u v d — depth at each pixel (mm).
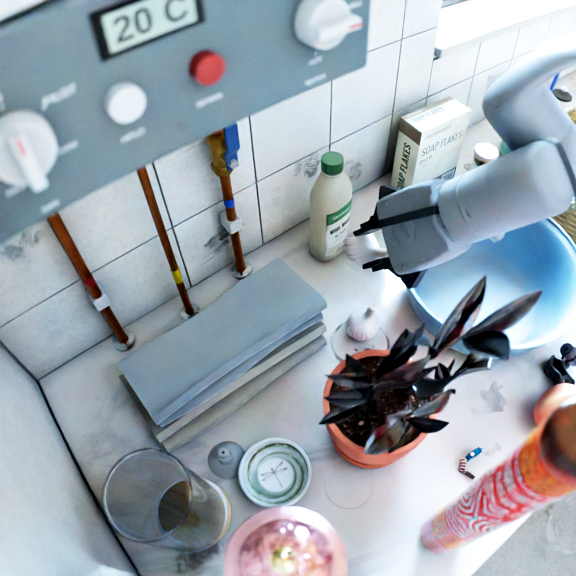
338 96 749
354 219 918
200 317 678
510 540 1321
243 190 759
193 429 662
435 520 522
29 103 253
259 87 355
